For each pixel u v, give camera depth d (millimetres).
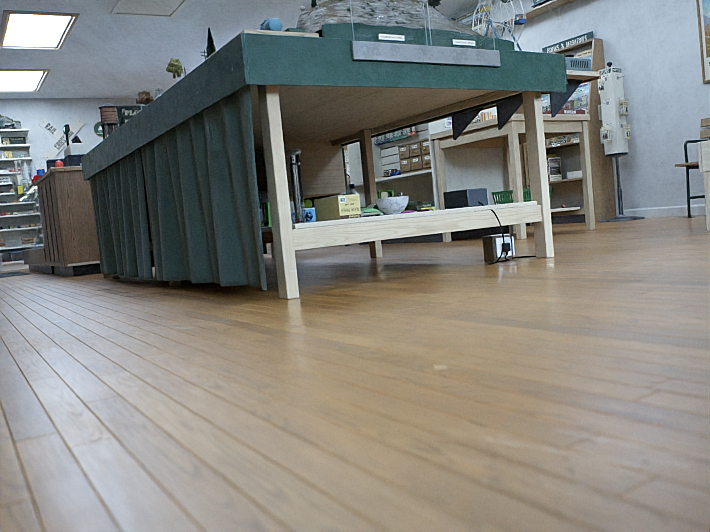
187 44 8394
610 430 700
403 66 2424
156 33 7797
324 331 1531
